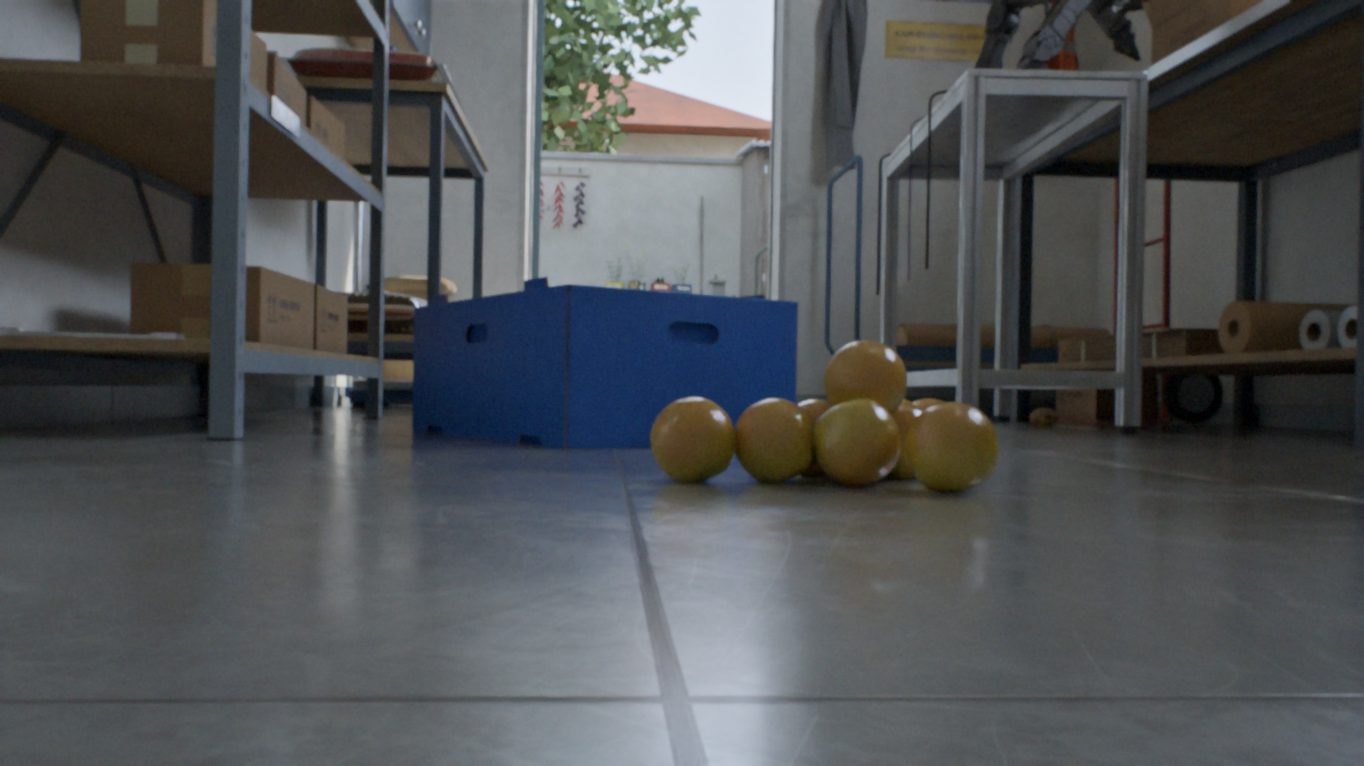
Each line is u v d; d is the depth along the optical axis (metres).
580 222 8.932
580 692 0.294
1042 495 0.900
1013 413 3.395
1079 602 0.436
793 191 4.490
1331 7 1.949
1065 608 0.423
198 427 1.870
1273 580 0.498
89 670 0.306
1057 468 1.238
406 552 0.531
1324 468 1.332
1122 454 1.567
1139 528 0.686
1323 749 0.258
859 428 0.924
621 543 0.576
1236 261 3.467
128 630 0.356
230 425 1.483
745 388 1.589
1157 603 0.437
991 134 2.846
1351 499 0.917
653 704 0.284
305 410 3.100
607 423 1.462
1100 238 4.574
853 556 0.546
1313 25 1.999
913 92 4.527
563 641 0.352
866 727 0.268
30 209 1.733
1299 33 2.040
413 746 0.248
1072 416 3.734
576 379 1.436
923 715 0.279
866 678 0.314
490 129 4.395
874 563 0.525
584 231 9.005
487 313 1.644
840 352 1.001
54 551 0.514
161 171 2.153
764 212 8.226
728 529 0.642
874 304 4.518
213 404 1.482
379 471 1.014
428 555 0.523
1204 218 3.785
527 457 1.253
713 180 9.085
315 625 0.369
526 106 4.406
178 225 2.337
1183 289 3.913
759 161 8.223
